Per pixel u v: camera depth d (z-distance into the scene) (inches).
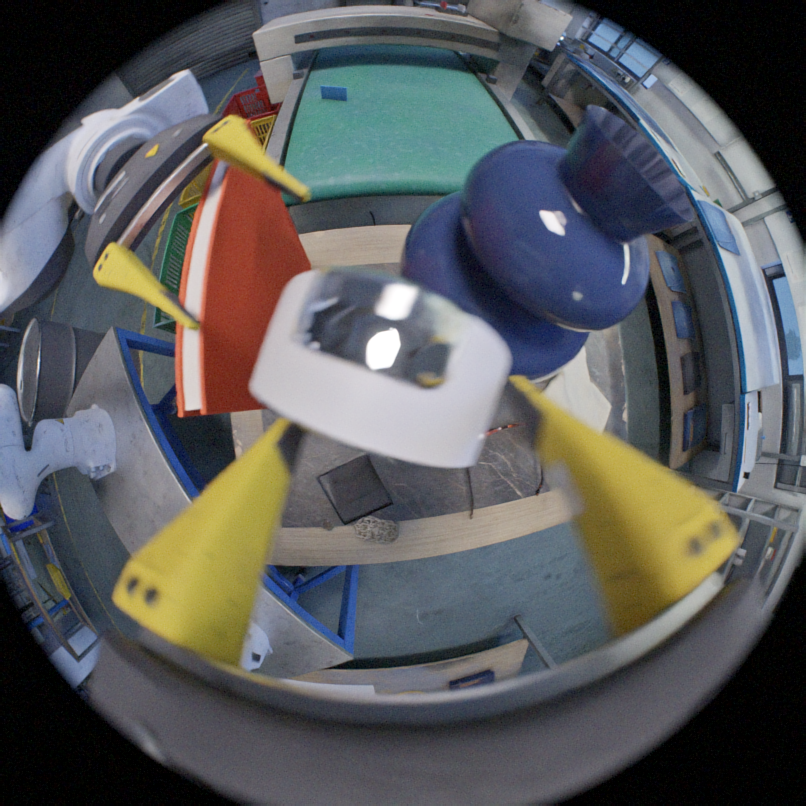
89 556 38.19
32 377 13.67
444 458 3.28
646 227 3.95
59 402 19.65
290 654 17.82
